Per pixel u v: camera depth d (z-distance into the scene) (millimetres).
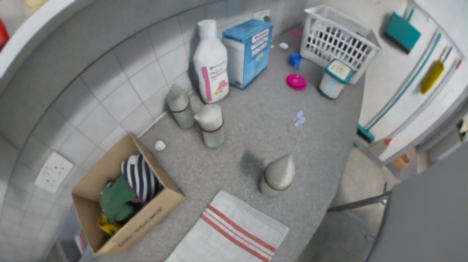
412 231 206
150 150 446
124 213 259
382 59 716
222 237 319
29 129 124
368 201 643
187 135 474
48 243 169
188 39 410
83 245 234
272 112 519
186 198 374
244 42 403
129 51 288
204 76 433
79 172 303
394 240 270
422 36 318
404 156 1192
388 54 649
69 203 283
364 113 1136
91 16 158
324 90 551
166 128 488
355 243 900
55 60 138
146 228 293
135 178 297
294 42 816
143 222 264
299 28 971
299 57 662
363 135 1206
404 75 622
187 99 411
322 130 481
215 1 385
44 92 142
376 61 768
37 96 127
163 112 512
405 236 226
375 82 879
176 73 459
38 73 110
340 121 502
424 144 1157
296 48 773
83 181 260
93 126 302
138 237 286
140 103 409
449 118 614
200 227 331
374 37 518
